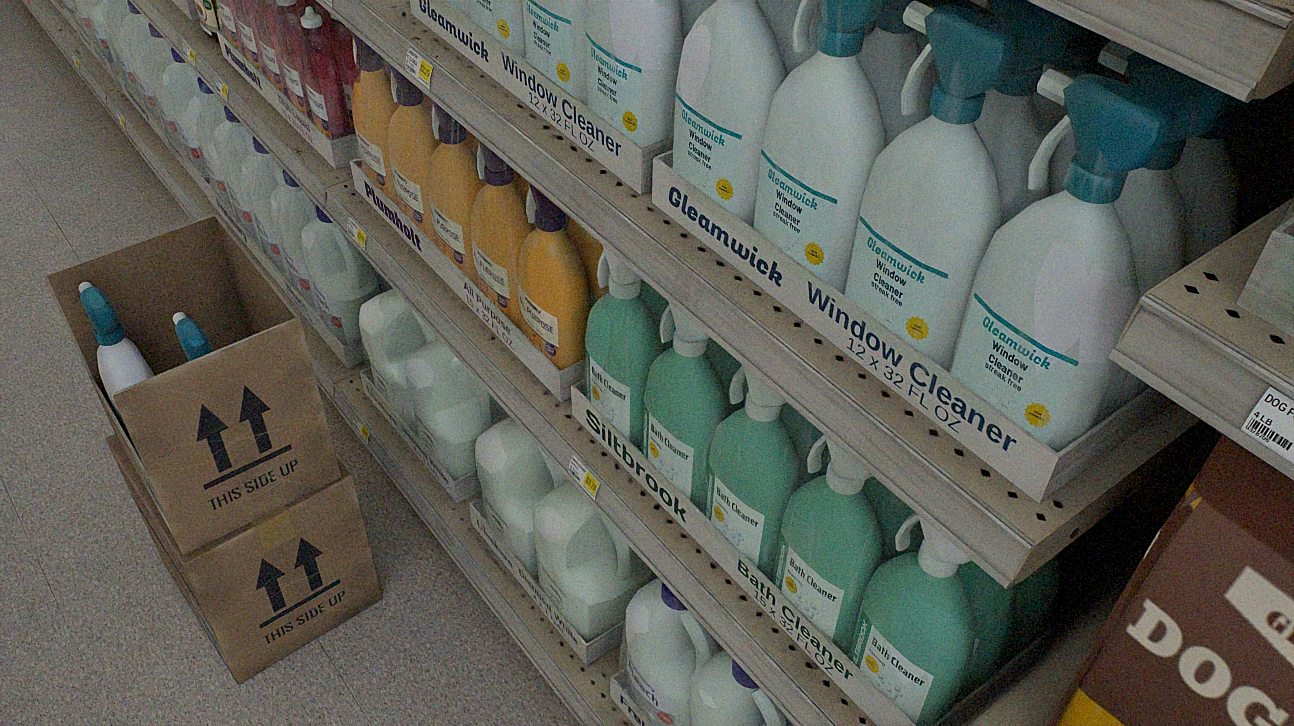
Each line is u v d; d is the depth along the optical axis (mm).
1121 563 1228
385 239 1621
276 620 1661
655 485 1263
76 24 2786
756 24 882
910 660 992
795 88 840
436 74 1246
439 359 1677
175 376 1315
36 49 3086
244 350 1356
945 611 946
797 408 913
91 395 2125
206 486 1442
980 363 793
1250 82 547
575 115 1103
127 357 1464
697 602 1208
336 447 2043
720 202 974
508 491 1582
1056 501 846
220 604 1563
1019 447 790
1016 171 790
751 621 1163
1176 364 605
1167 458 866
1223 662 707
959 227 767
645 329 1205
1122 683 782
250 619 1622
